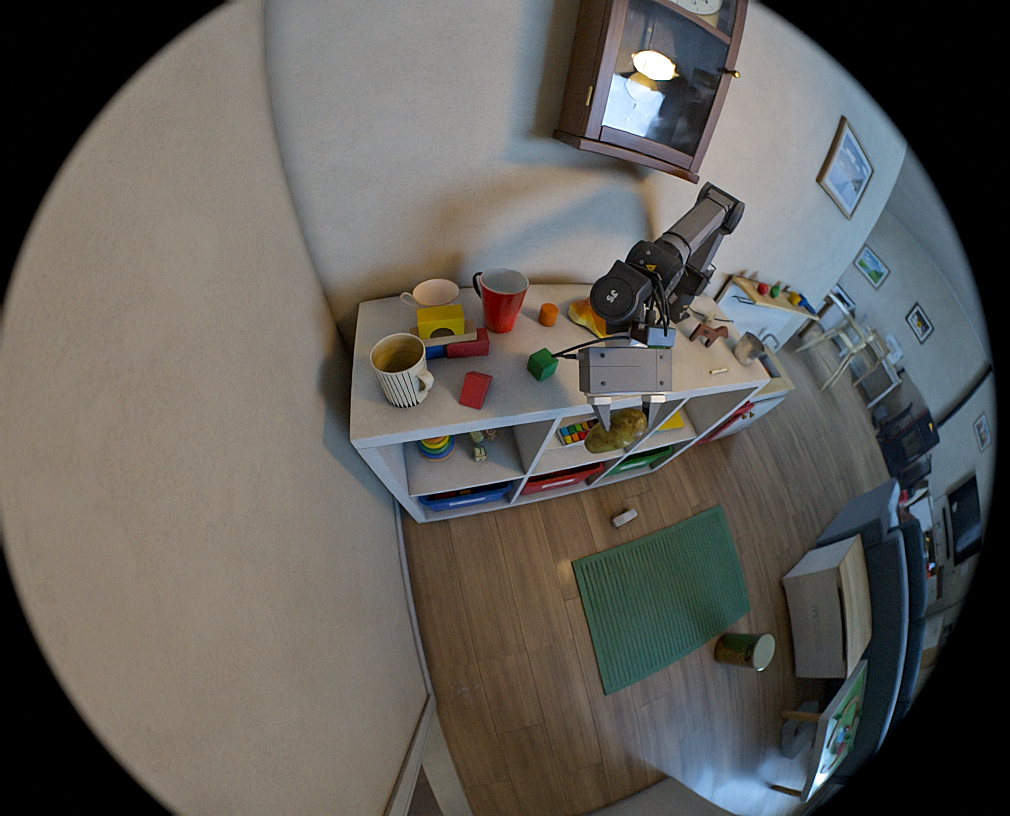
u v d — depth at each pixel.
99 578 0.052
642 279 0.288
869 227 0.377
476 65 0.242
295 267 0.429
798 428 1.578
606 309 0.320
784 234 0.568
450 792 0.564
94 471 0.071
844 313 1.391
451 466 0.855
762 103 0.198
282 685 0.195
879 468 1.501
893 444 1.516
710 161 0.401
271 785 0.077
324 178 0.368
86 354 0.063
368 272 0.584
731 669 0.824
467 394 0.506
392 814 0.175
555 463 0.883
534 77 0.270
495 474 0.853
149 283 0.117
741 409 1.033
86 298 0.052
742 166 0.391
